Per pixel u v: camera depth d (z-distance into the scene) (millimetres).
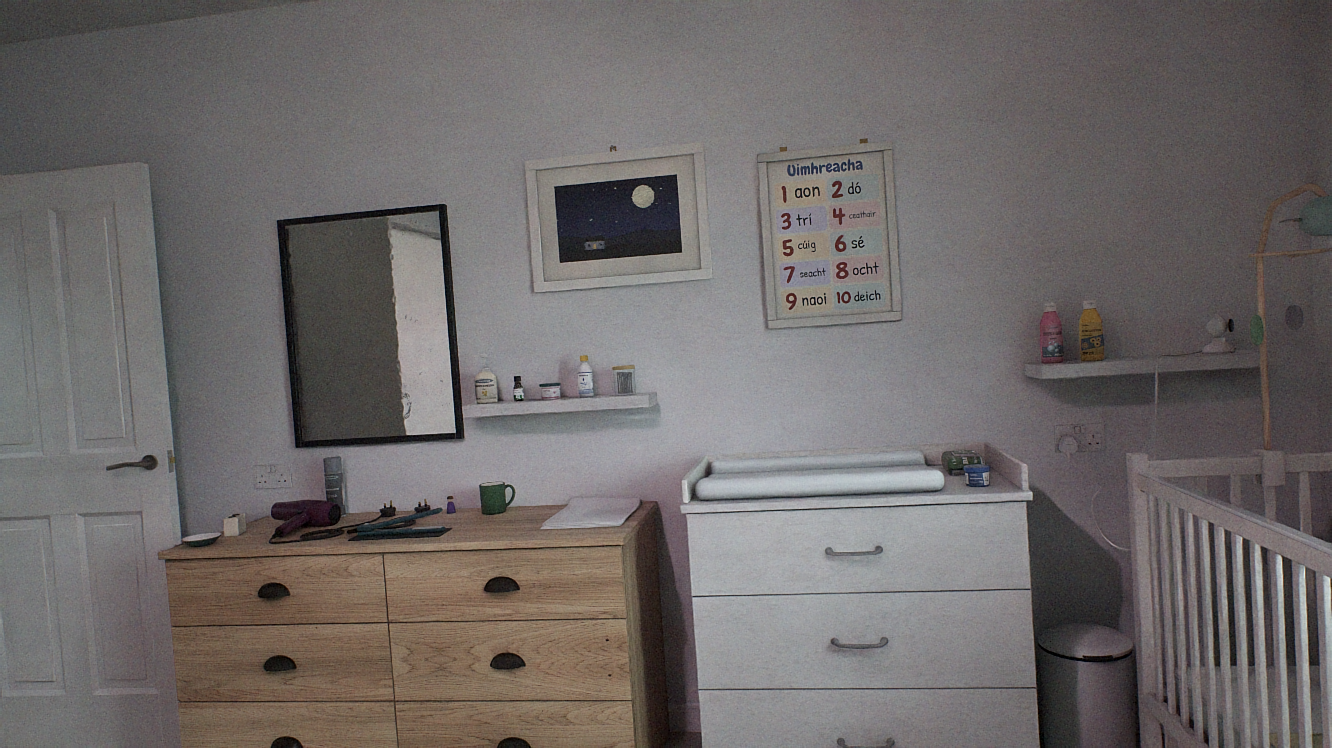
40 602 2985
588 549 2402
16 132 3225
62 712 2987
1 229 2943
